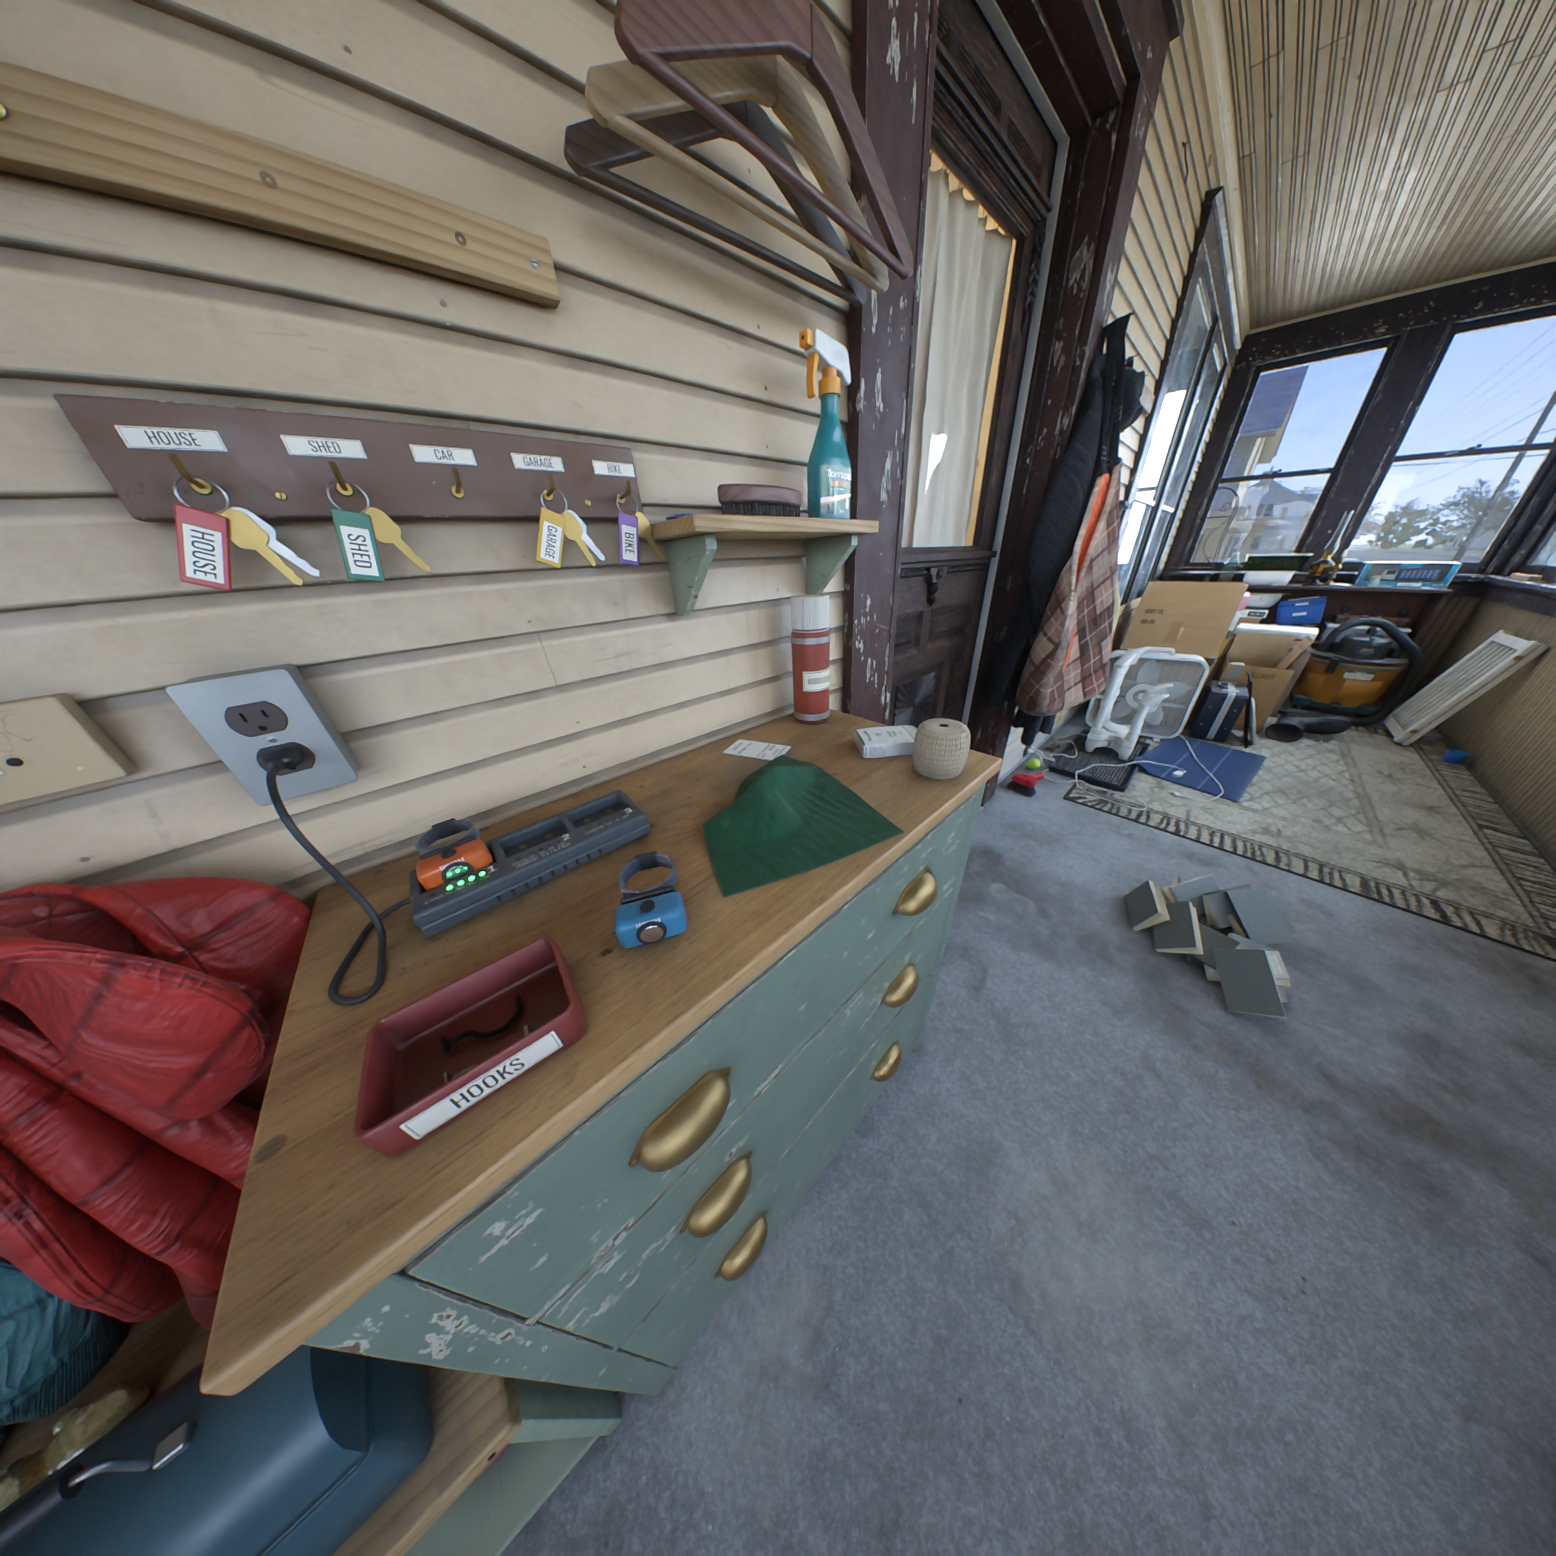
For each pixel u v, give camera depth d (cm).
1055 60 80.2
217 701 30.5
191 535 27.6
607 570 51.4
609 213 39.7
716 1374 59.5
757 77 34.8
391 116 29.2
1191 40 103.5
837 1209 75.6
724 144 43.5
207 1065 29.4
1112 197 97.8
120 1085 27.7
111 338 24.8
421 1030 26.7
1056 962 119.5
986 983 115.0
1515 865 138.4
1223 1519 45.7
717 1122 33.3
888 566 84.4
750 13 28.9
